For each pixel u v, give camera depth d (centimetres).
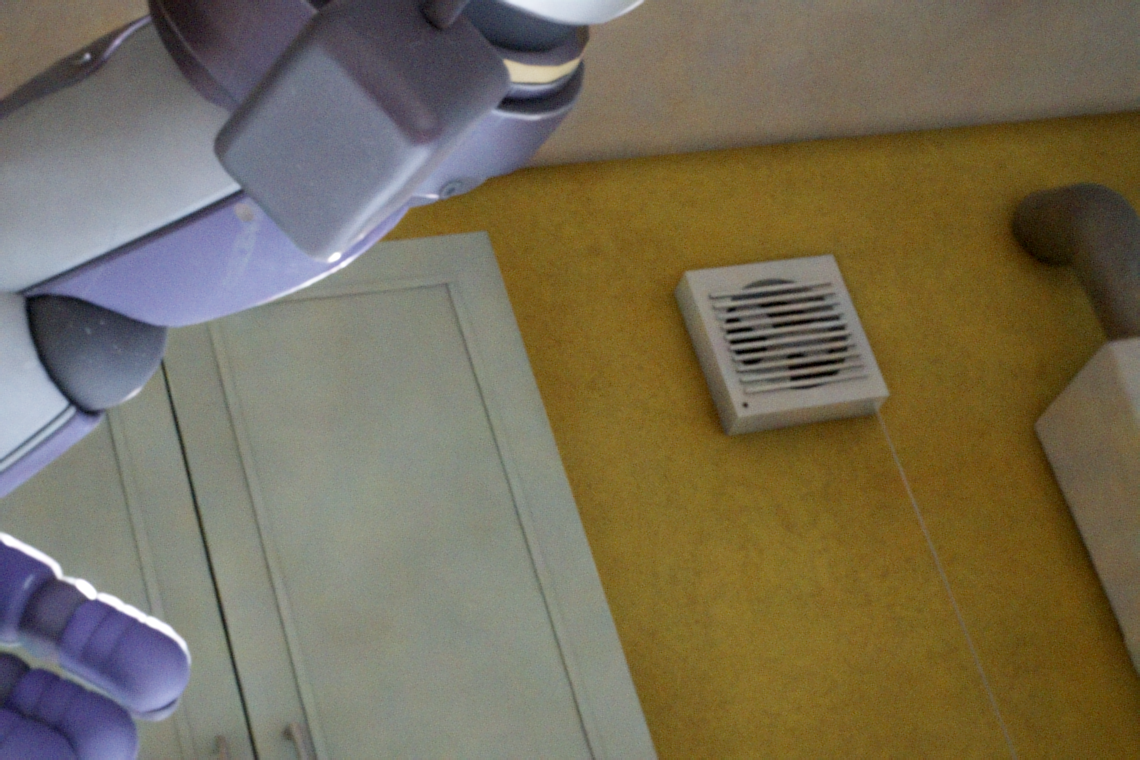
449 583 226.6
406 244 247.2
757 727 263.3
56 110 30.9
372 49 21.2
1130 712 278.0
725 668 266.4
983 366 300.8
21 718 36.2
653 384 285.2
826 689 268.4
